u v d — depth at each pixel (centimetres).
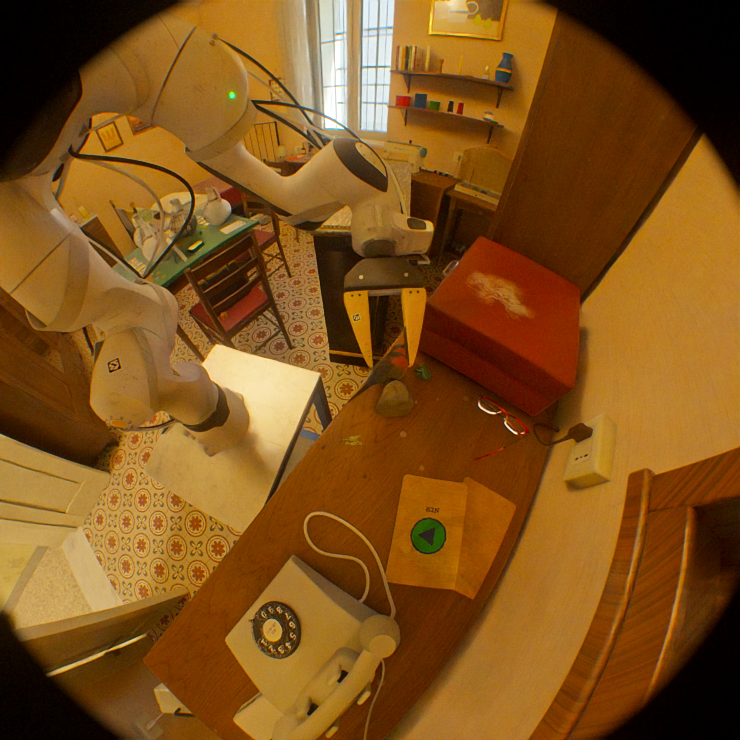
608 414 34.4
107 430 121.0
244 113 16.5
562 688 6.9
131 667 51.0
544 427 49.5
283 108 181.5
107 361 23.0
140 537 102.7
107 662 43.8
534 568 31.0
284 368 68.2
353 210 34.5
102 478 110.7
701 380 16.0
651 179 27.7
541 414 51.1
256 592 33.9
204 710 20.1
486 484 43.9
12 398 56.7
